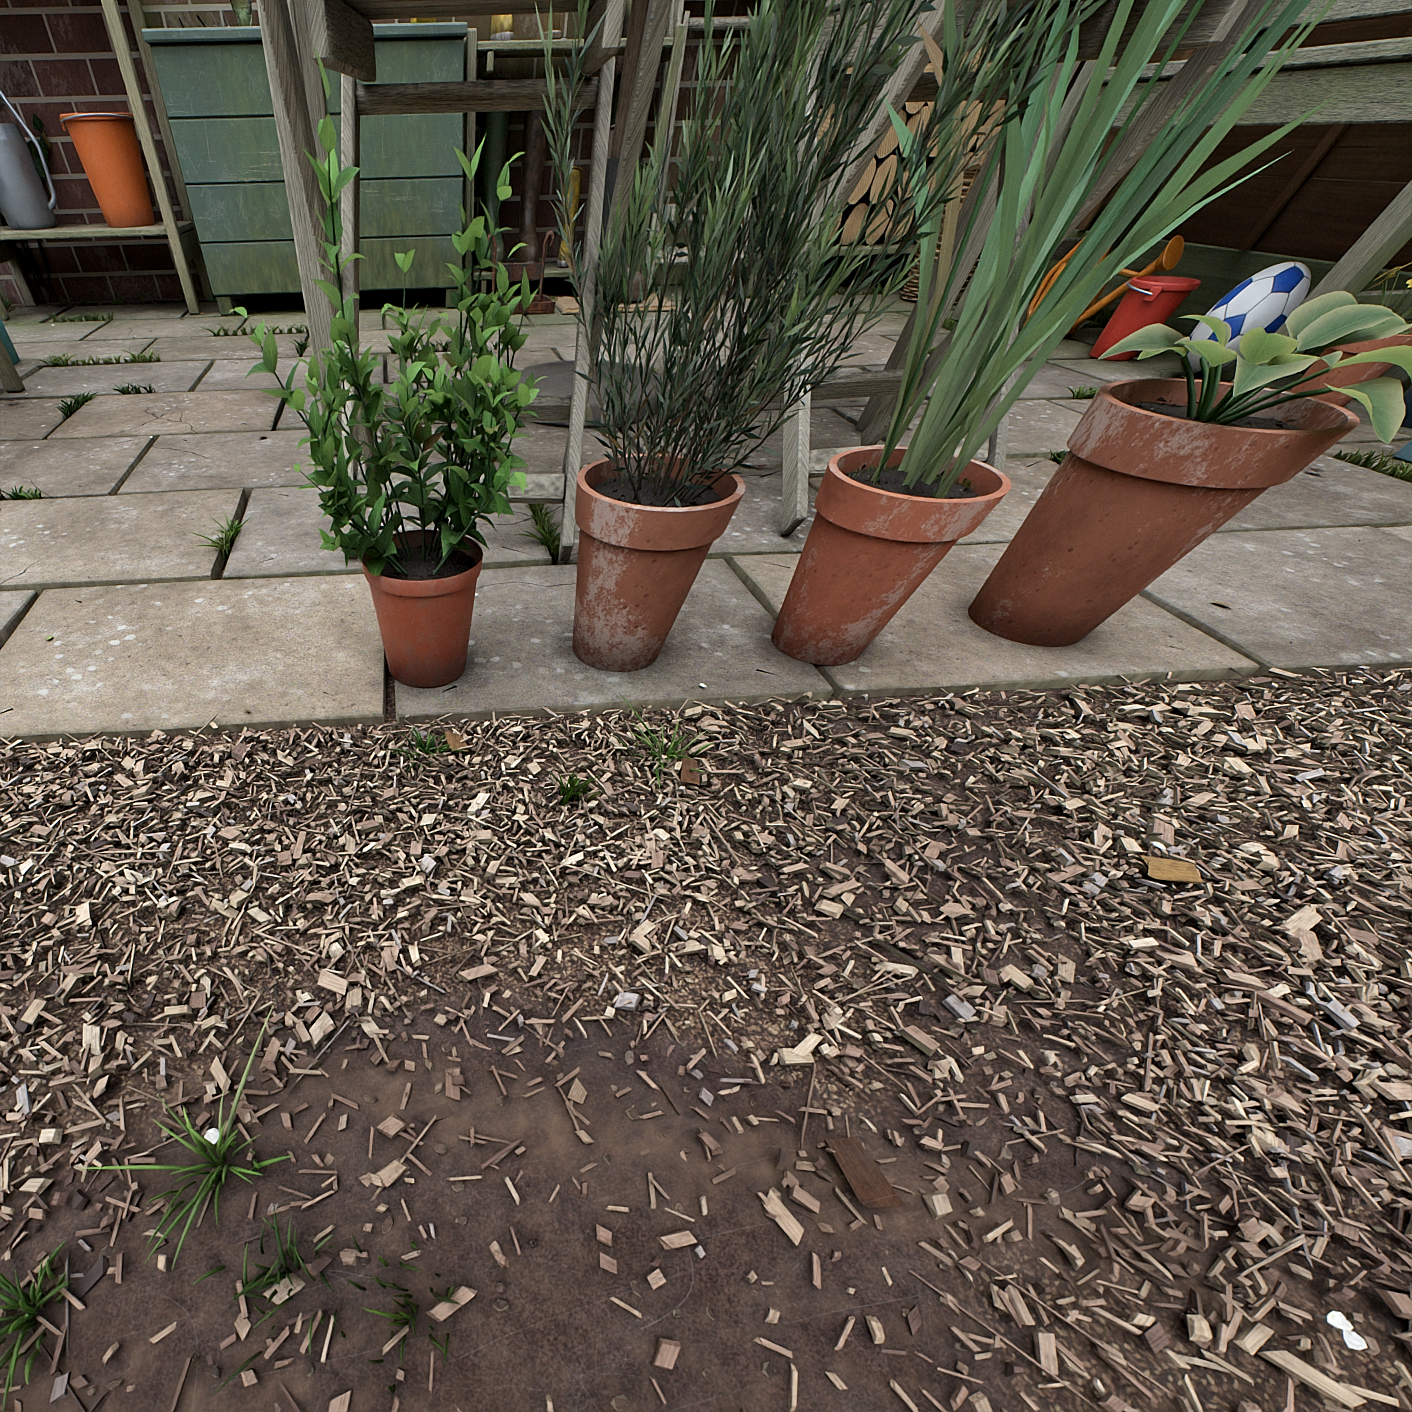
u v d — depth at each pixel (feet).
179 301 7.315
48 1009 1.369
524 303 1.468
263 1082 1.232
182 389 4.706
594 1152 1.138
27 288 7.178
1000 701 2.024
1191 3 1.902
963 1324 0.969
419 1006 1.348
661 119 5.933
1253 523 2.818
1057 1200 1.070
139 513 3.100
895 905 1.464
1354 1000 1.287
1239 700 2.007
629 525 1.645
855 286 1.206
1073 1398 0.921
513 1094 1.208
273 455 3.667
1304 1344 0.932
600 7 1.765
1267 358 1.563
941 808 1.667
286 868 1.624
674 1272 1.014
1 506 3.216
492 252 6.734
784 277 1.267
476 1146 1.148
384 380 4.995
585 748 1.853
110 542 2.882
